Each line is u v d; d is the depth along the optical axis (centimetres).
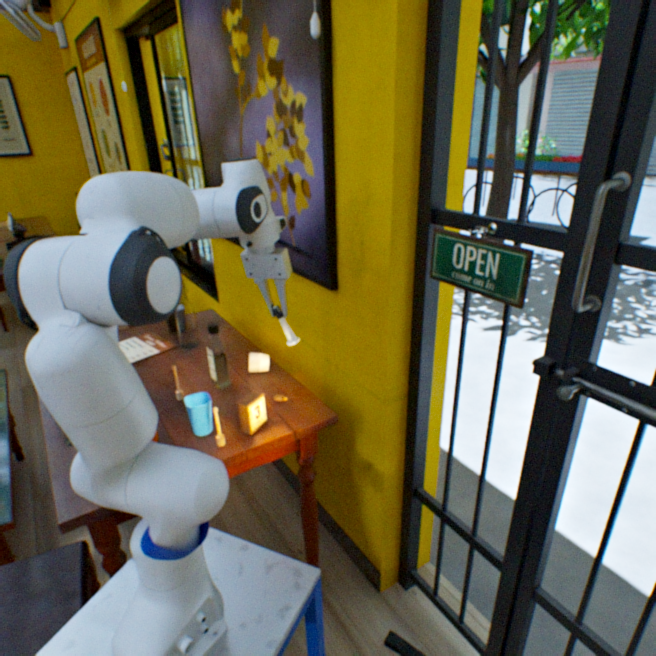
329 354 149.4
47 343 52.7
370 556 163.5
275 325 180.1
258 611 88.8
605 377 82.3
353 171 114.0
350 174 115.3
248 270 108.6
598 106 71.2
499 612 123.6
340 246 127.5
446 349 134.9
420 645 147.7
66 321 54.7
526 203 88.4
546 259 538.4
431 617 155.8
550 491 99.9
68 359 52.4
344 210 121.5
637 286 443.1
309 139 122.6
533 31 351.8
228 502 205.3
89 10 298.6
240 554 100.5
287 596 91.4
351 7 99.6
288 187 138.8
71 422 56.5
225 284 217.1
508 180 413.1
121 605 90.7
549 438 96.4
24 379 310.0
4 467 158.5
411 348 125.4
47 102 448.6
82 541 130.9
